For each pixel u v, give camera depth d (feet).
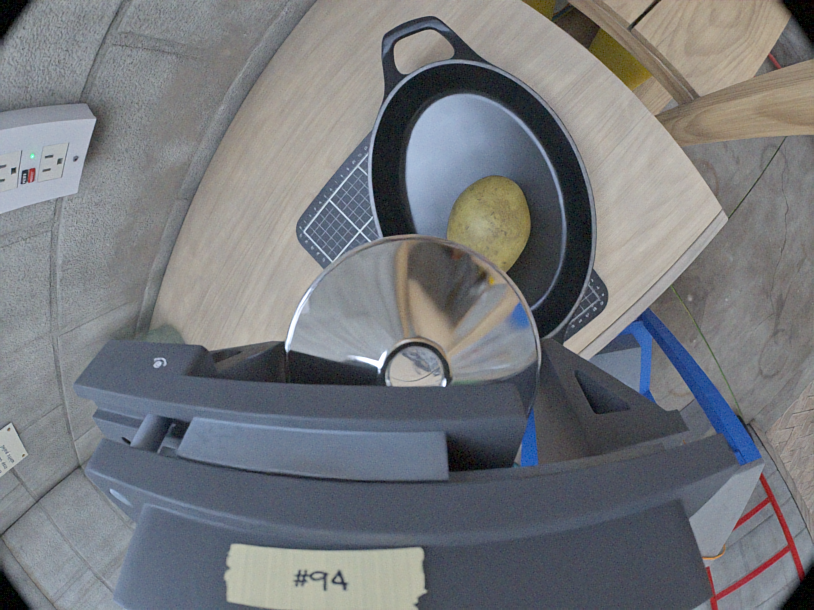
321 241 1.308
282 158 1.249
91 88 0.564
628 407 0.256
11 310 0.700
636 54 0.928
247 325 1.565
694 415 3.835
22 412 0.949
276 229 1.356
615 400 0.269
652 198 0.936
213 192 1.388
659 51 0.783
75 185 0.664
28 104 0.381
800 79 0.228
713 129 0.723
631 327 3.155
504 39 0.900
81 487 1.732
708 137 0.789
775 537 1.732
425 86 0.958
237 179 1.333
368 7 0.962
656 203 0.936
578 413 0.254
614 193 0.975
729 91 0.561
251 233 1.396
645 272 1.020
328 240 1.298
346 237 1.275
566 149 0.885
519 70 0.928
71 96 0.511
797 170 2.253
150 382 0.170
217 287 1.550
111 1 0.385
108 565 1.452
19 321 0.767
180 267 1.592
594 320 1.127
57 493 1.499
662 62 0.826
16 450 0.934
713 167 2.858
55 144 0.502
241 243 1.428
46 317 0.932
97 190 0.868
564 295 1.052
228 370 0.230
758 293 3.055
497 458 0.173
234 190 1.354
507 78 0.839
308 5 0.999
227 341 1.644
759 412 3.439
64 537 1.300
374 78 1.060
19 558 0.776
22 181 0.452
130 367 0.180
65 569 1.100
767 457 2.766
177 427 0.184
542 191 1.024
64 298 0.999
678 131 0.962
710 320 3.435
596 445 0.224
